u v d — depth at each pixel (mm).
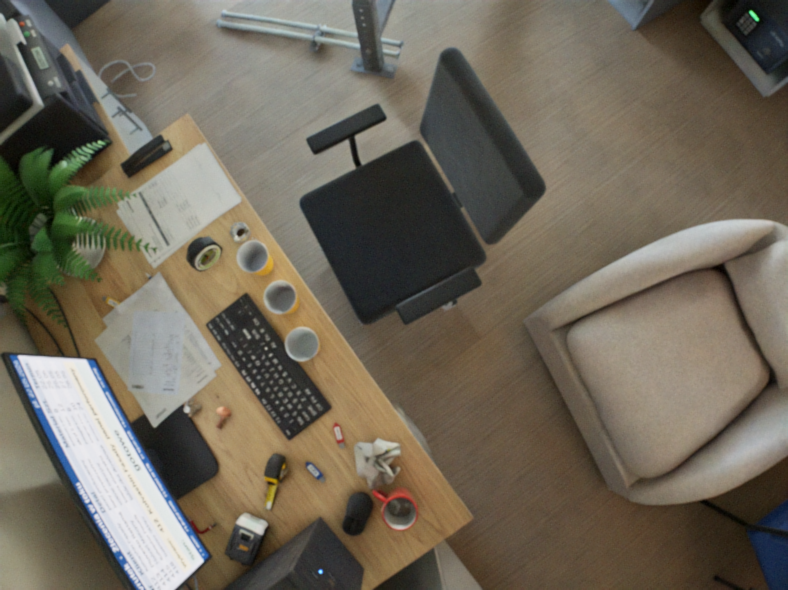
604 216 2064
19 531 812
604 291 1527
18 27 1127
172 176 1312
